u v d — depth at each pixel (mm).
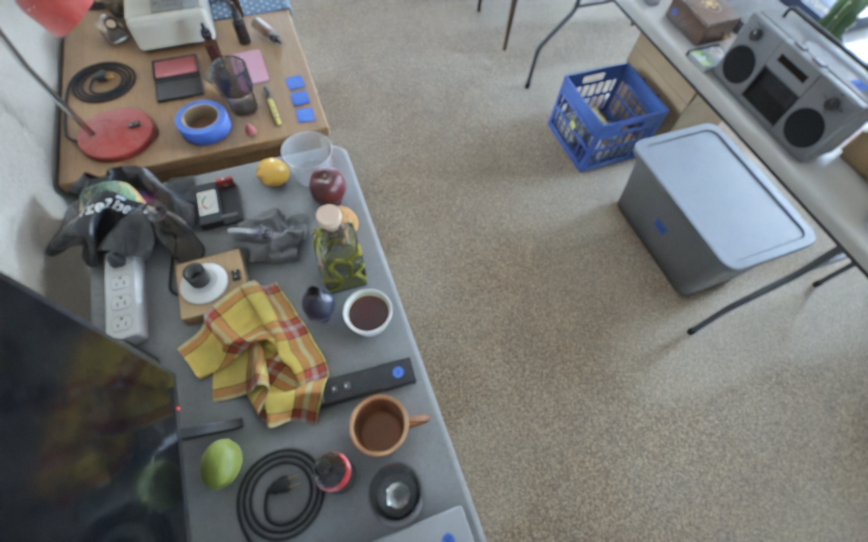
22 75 963
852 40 1376
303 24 2454
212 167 1066
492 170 2013
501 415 1491
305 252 908
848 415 1554
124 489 499
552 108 2233
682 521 1366
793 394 1580
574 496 1383
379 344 821
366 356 809
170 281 854
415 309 1661
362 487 706
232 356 781
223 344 772
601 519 1357
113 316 783
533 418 1492
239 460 683
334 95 2194
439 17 2552
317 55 2334
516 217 1892
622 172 2049
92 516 436
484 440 1449
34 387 410
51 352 447
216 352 790
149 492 546
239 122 1059
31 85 986
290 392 732
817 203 1061
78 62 1129
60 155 983
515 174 2009
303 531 669
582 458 1439
